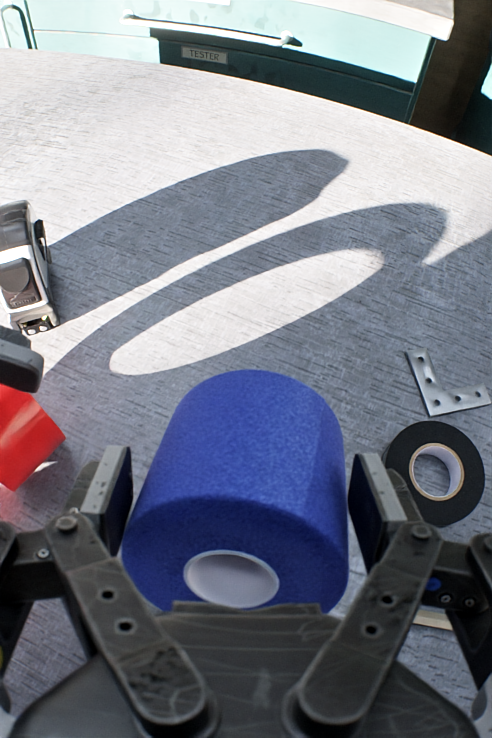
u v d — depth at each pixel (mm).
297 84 884
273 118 555
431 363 408
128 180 495
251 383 182
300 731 71
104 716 72
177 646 79
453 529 349
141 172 501
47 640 301
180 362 402
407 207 497
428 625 309
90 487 135
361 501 150
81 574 97
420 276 455
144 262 446
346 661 77
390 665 84
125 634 83
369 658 79
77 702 74
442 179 523
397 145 546
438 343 422
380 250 466
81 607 88
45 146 521
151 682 72
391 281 450
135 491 354
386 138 551
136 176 498
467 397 395
